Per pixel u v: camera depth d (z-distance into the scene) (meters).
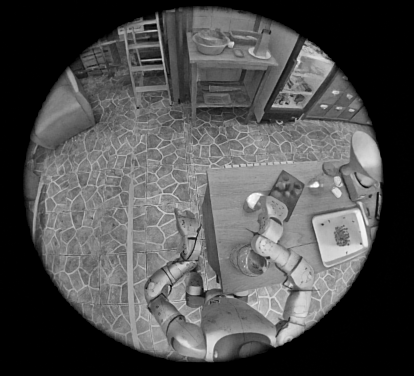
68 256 1.326
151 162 1.749
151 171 1.708
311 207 0.767
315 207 0.768
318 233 0.718
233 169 0.818
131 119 1.961
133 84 1.776
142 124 1.939
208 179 0.788
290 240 0.700
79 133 1.843
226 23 1.360
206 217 1.208
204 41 1.106
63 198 1.528
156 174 1.699
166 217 1.537
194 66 1.252
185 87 2.075
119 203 1.556
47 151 1.723
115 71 2.310
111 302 1.221
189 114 2.044
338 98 1.747
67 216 1.464
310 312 1.267
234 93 1.864
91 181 1.621
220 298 0.576
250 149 1.898
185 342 0.322
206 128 1.974
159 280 0.469
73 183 1.597
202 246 1.459
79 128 1.734
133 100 2.091
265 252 0.395
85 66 2.087
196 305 0.705
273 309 1.281
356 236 0.719
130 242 1.428
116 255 1.375
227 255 0.662
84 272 1.291
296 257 0.390
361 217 0.739
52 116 1.406
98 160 1.718
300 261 0.383
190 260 0.505
